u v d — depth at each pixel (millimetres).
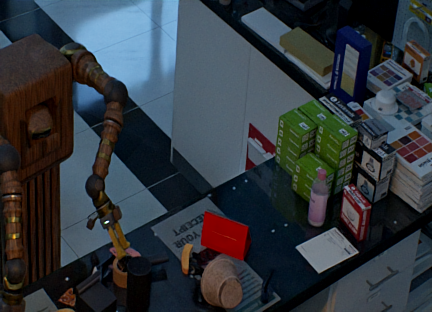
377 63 5197
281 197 4395
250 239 4145
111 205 3760
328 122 4376
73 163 6190
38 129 3917
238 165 5716
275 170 4521
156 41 7211
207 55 5691
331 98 4564
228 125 5698
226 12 5424
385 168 4337
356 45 4733
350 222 4234
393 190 4454
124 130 6461
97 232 5779
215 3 5479
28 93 3856
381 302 4477
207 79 5749
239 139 5647
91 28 7255
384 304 4467
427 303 4930
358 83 4802
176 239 4152
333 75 4907
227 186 4416
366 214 4168
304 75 5067
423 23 6626
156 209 5958
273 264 4098
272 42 5207
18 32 7137
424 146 4450
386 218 4356
